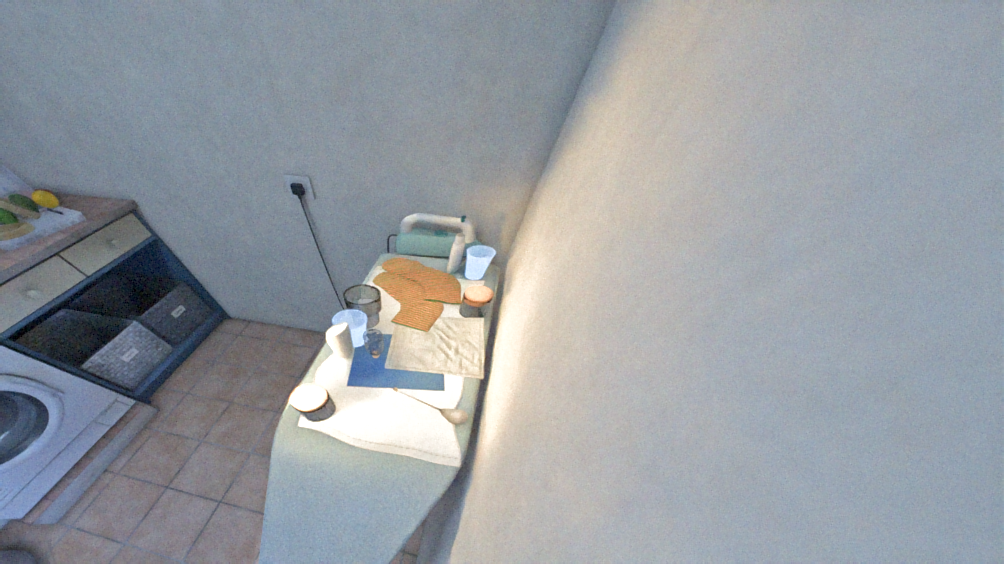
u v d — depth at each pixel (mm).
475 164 806
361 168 886
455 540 544
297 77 722
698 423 129
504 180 826
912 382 74
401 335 731
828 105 113
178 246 1418
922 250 79
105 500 1280
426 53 634
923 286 77
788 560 88
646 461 152
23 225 978
